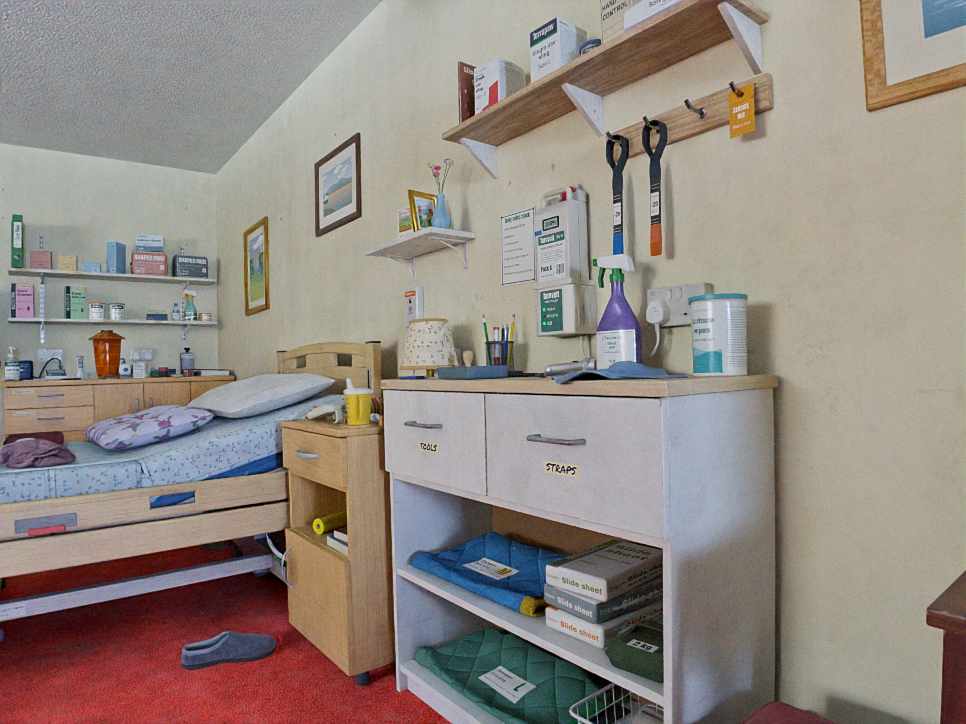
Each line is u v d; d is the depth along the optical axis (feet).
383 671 5.609
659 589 3.943
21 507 5.114
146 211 13.437
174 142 12.245
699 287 4.063
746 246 3.896
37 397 10.836
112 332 11.840
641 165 4.545
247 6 7.690
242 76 9.592
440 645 5.509
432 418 4.631
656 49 4.076
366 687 5.319
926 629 3.092
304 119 9.850
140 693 5.191
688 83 4.200
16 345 11.879
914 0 3.046
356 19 8.117
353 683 5.392
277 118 10.890
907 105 3.124
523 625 3.991
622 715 4.302
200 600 7.428
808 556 3.603
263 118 11.275
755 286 3.854
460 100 5.537
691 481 3.119
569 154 5.136
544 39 4.696
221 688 5.300
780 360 3.733
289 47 8.772
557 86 4.626
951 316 2.999
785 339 3.705
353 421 5.421
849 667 3.406
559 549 5.171
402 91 7.328
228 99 10.399
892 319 3.223
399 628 5.247
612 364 4.211
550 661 4.795
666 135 4.237
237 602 7.363
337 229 8.862
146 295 13.423
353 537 5.245
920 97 3.065
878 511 3.290
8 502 5.191
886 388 3.253
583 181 5.016
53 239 12.305
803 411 3.623
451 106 6.508
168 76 9.450
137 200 13.321
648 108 4.478
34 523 5.151
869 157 3.289
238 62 9.136
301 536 6.034
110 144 12.156
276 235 10.968
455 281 6.503
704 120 4.046
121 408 11.713
